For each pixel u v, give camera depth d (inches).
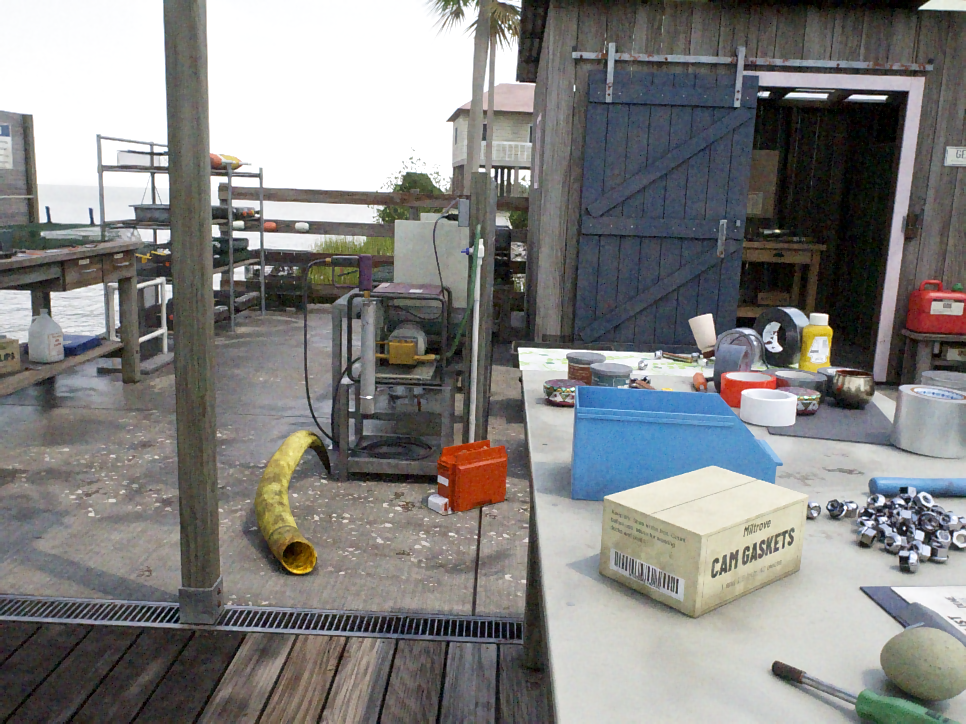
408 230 159.97
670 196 236.74
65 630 97.86
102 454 160.03
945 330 233.50
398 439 163.80
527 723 83.95
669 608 35.23
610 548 37.52
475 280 149.11
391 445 161.20
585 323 244.07
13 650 93.51
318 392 213.71
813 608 35.70
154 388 211.43
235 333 291.66
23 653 92.86
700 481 39.99
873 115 341.17
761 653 32.00
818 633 33.65
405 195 351.95
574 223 240.84
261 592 108.66
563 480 50.41
